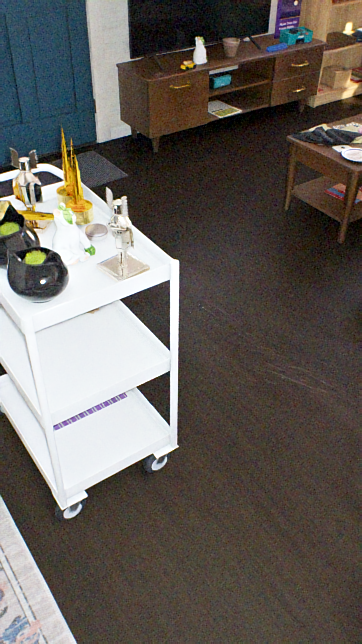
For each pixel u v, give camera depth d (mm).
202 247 3105
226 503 1937
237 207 3432
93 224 1684
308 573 1760
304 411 2243
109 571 1758
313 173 3776
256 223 3297
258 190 3594
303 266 2980
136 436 1975
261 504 1935
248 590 1719
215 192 3569
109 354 1787
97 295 1424
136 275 1530
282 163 3883
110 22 3706
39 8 3425
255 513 1910
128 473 2022
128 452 1925
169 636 1620
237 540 1837
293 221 3317
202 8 3800
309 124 4390
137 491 1968
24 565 1765
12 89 3595
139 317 2660
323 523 1885
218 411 2239
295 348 2513
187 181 3675
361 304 2748
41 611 1663
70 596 1700
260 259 3024
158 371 1719
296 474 2026
